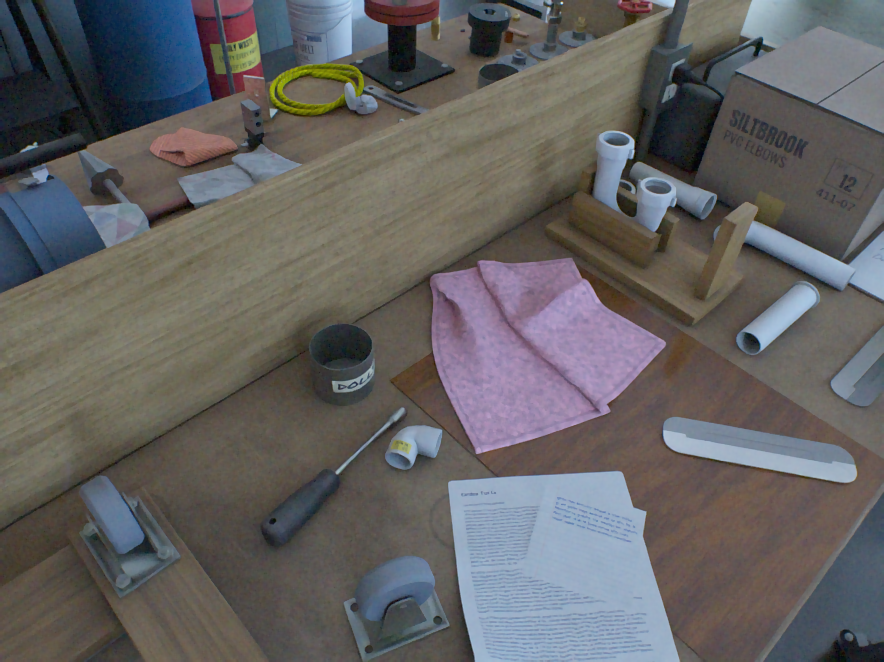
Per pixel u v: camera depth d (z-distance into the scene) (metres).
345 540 0.767
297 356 0.953
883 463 0.860
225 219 0.745
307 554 0.754
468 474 0.831
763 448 0.865
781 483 0.835
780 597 0.736
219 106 1.359
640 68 1.174
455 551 0.760
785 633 1.560
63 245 0.748
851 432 0.895
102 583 0.679
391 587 0.633
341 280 0.935
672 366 0.961
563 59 1.011
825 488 0.832
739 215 0.943
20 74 2.632
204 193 1.127
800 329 1.024
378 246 0.950
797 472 0.842
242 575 0.735
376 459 0.842
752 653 0.695
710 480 0.835
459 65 1.519
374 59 1.507
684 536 0.782
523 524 0.787
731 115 1.145
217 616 0.661
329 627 0.701
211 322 0.813
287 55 3.486
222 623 0.656
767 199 1.167
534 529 0.781
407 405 0.900
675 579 0.746
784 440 0.875
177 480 0.812
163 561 0.693
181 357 0.810
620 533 0.780
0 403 0.677
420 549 0.763
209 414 0.879
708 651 0.695
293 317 0.908
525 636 0.697
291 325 0.914
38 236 0.740
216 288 0.789
